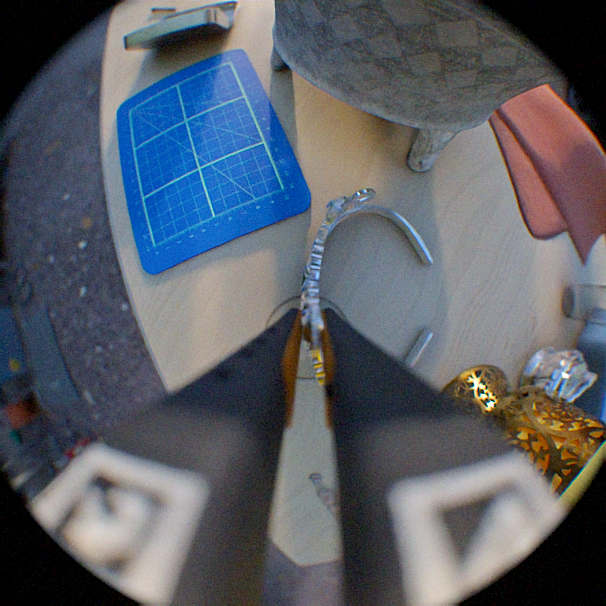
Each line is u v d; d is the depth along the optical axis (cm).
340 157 15.5
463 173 15.5
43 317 85.1
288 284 16.1
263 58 14.7
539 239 15.8
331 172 15.6
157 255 15.7
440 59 5.2
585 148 10.7
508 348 16.6
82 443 82.1
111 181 15.4
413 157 14.2
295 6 5.5
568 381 11.6
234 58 14.4
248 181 15.3
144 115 14.7
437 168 15.5
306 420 16.9
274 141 15.1
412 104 8.8
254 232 15.9
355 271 16.1
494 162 15.4
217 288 16.1
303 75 10.0
